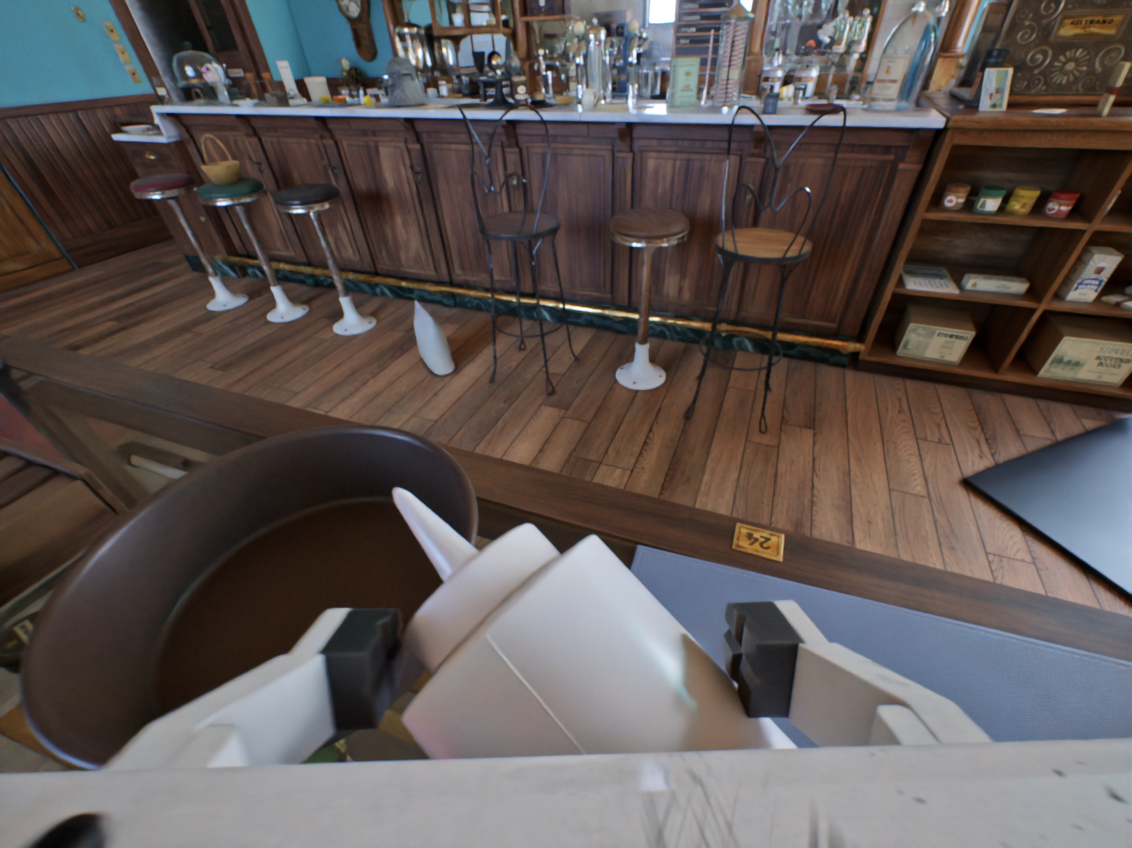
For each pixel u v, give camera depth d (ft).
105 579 0.856
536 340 9.065
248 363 8.689
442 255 9.564
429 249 9.617
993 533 5.368
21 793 0.176
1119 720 0.769
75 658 0.756
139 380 1.659
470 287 9.816
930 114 5.805
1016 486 5.804
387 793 0.175
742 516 5.651
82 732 0.647
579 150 7.509
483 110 7.381
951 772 0.185
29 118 11.366
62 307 10.825
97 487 1.097
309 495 1.156
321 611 0.961
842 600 0.942
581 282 8.882
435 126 8.041
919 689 0.262
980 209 6.167
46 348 1.857
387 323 9.778
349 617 0.328
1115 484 5.787
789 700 0.316
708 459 6.419
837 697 0.285
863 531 5.437
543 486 1.216
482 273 9.533
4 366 1.772
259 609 0.968
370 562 1.048
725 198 7.198
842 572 1.002
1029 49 5.761
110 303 10.926
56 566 1.058
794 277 7.517
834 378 7.820
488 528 1.253
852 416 7.046
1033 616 0.917
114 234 13.237
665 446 6.644
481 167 8.211
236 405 1.527
